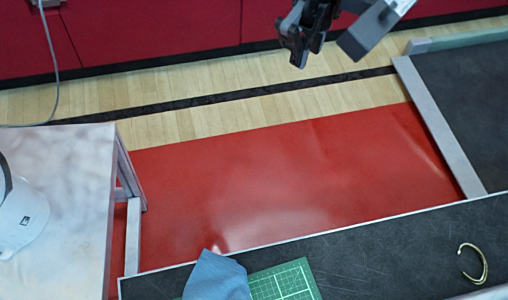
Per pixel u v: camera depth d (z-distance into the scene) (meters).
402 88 1.764
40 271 0.835
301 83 1.751
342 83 1.762
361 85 1.761
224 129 1.617
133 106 1.651
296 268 0.742
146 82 1.715
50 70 1.570
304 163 1.556
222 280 0.714
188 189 1.480
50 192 0.921
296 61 0.521
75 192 0.924
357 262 0.755
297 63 0.523
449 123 1.620
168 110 1.649
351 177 1.535
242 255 0.751
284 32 0.444
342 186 1.515
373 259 0.759
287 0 1.558
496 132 1.609
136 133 1.589
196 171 1.518
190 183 1.492
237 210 1.448
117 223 1.404
